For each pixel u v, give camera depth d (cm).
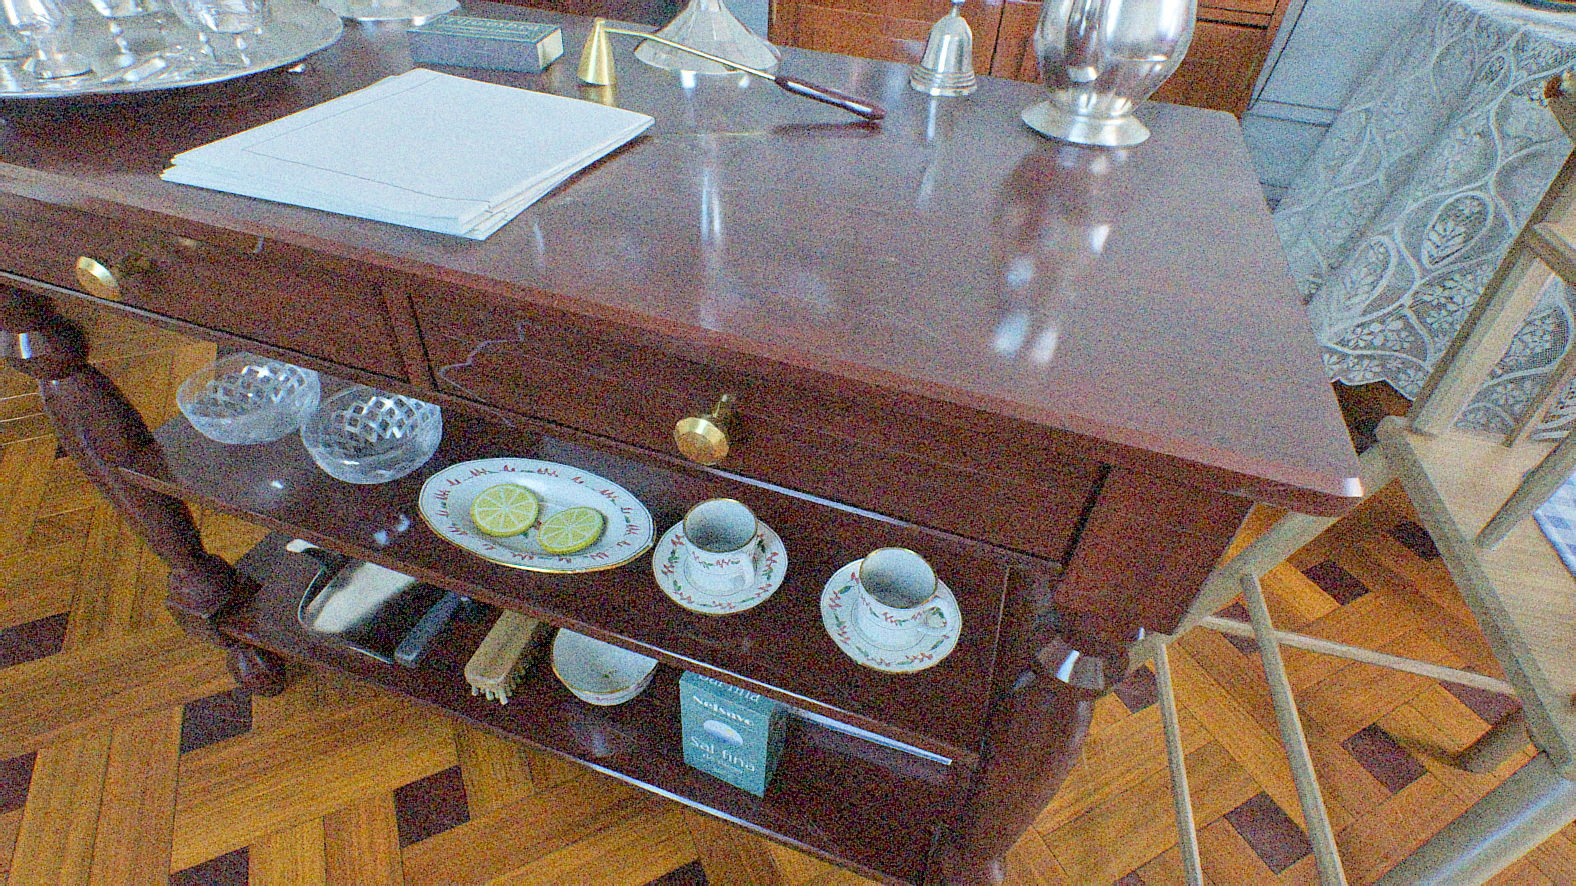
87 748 96.2
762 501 74.9
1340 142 150.1
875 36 173.3
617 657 87.5
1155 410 33.9
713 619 64.1
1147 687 111.3
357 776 95.4
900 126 60.6
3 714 98.9
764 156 54.2
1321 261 150.6
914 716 58.4
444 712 82.5
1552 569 55.7
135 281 53.6
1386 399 170.5
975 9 164.8
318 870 87.2
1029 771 53.6
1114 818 96.6
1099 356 37.0
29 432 138.7
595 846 90.7
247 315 51.8
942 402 34.5
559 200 46.9
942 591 65.7
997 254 44.6
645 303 38.3
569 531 68.1
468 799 94.0
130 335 162.8
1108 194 52.4
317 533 68.8
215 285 51.0
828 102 60.9
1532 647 50.3
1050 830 95.1
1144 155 58.7
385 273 41.0
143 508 78.3
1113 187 53.4
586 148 50.3
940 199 50.2
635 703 84.2
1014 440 34.5
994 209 49.4
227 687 103.4
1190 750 104.2
